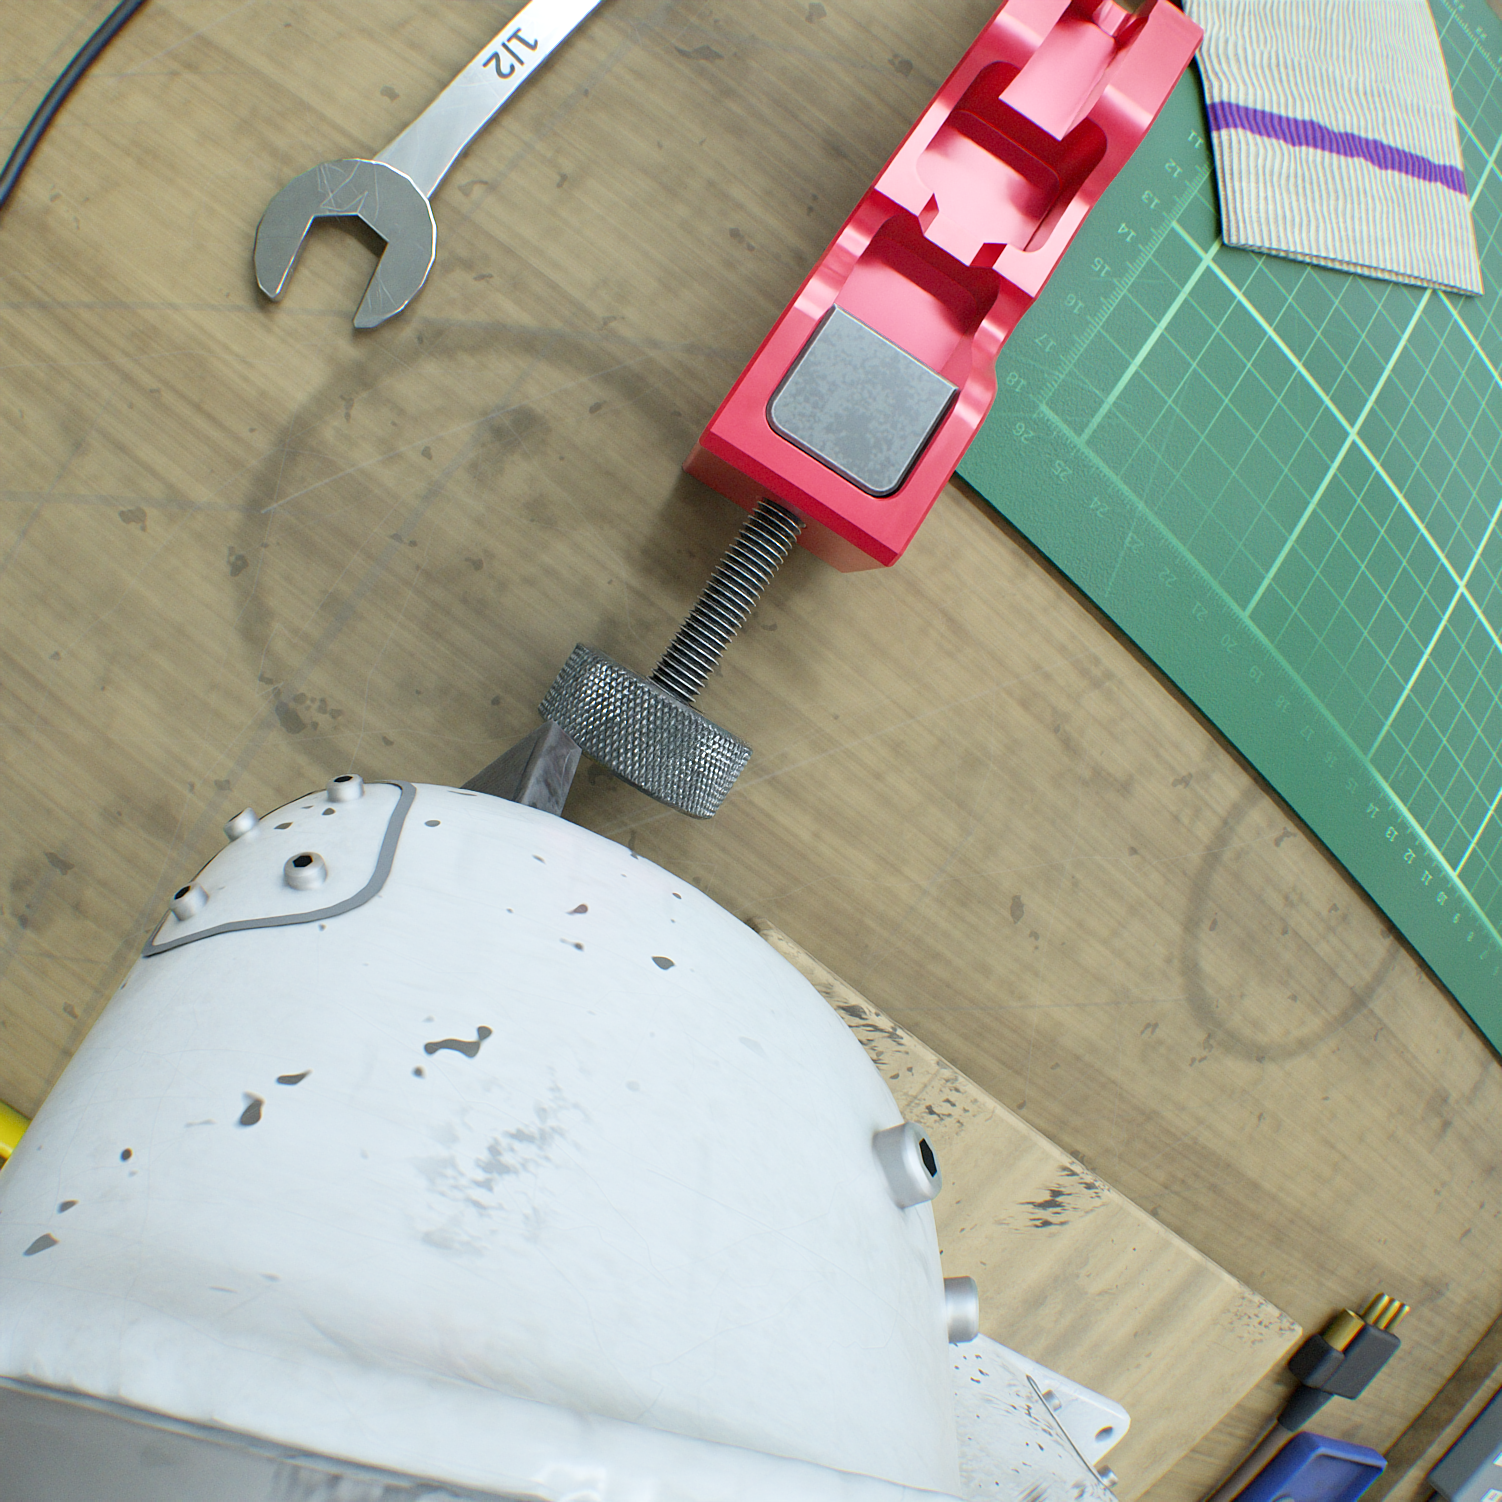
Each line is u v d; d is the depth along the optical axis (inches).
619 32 6.49
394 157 6.19
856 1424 2.01
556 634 7.08
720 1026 2.68
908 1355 2.41
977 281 6.82
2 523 6.14
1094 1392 8.78
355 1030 2.14
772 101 6.79
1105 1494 6.44
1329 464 8.07
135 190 5.98
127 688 6.51
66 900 6.61
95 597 6.37
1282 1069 9.11
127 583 6.41
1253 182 7.39
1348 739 8.52
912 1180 2.78
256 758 6.78
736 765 6.27
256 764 6.78
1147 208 7.38
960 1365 7.52
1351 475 8.13
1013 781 7.95
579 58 6.47
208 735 6.68
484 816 2.94
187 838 6.75
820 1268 2.30
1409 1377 10.94
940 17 6.92
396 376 6.60
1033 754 7.96
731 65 6.69
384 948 2.37
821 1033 3.05
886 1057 7.66
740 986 2.88
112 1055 2.05
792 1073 2.76
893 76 6.93
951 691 7.73
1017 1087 8.42
